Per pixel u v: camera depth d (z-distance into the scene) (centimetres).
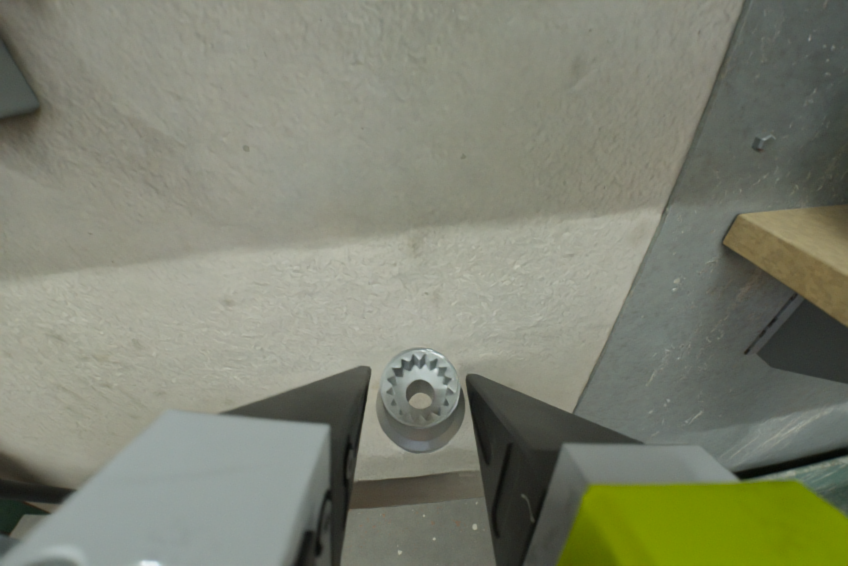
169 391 26.1
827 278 13.6
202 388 26.1
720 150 15.5
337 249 18.4
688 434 38.9
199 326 21.5
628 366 27.4
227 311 20.8
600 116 14.7
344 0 11.5
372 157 15.3
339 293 20.5
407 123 14.4
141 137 13.8
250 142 14.4
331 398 7.1
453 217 17.6
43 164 14.0
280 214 16.8
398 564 26.4
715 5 12.0
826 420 42.3
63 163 14.1
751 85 13.6
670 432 37.8
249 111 13.6
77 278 18.3
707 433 39.4
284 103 13.5
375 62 12.8
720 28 12.6
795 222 16.6
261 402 6.4
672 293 22.0
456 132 14.8
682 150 15.9
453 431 9.6
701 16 12.3
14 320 20.1
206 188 15.6
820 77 13.4
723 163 16.0
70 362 23.1
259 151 14.7
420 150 15.2
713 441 41.6
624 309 22.7
